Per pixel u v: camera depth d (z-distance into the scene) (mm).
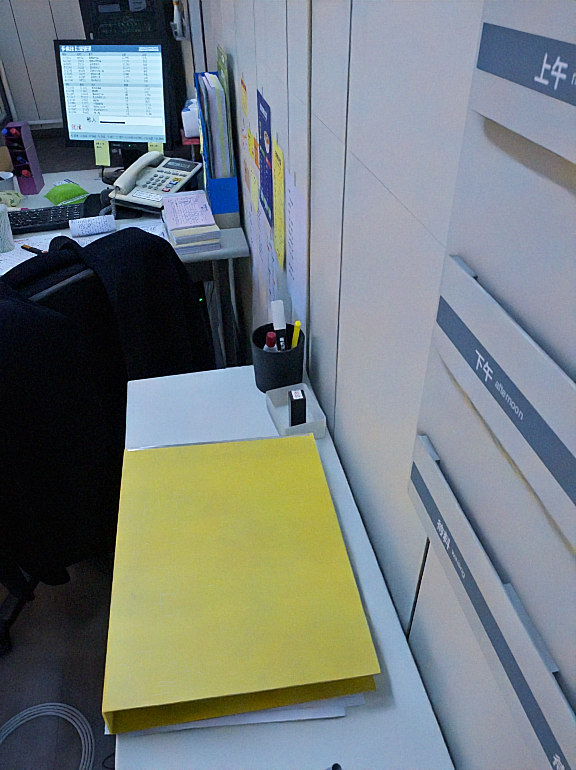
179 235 1475
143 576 565
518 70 255
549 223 262
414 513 525
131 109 1799
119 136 1843
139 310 1030
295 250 922
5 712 1314
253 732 500
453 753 504
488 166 306
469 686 449
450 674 487
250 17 1053
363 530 668
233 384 891
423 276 432
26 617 1501
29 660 1410
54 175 2027
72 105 1836
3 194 1755
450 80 350
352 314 642
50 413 918
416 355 468
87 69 1779
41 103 5033
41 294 873
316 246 773
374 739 493
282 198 967
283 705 506
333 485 723
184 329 1139
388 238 496
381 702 517
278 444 719
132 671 491
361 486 706
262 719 503
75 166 4515
